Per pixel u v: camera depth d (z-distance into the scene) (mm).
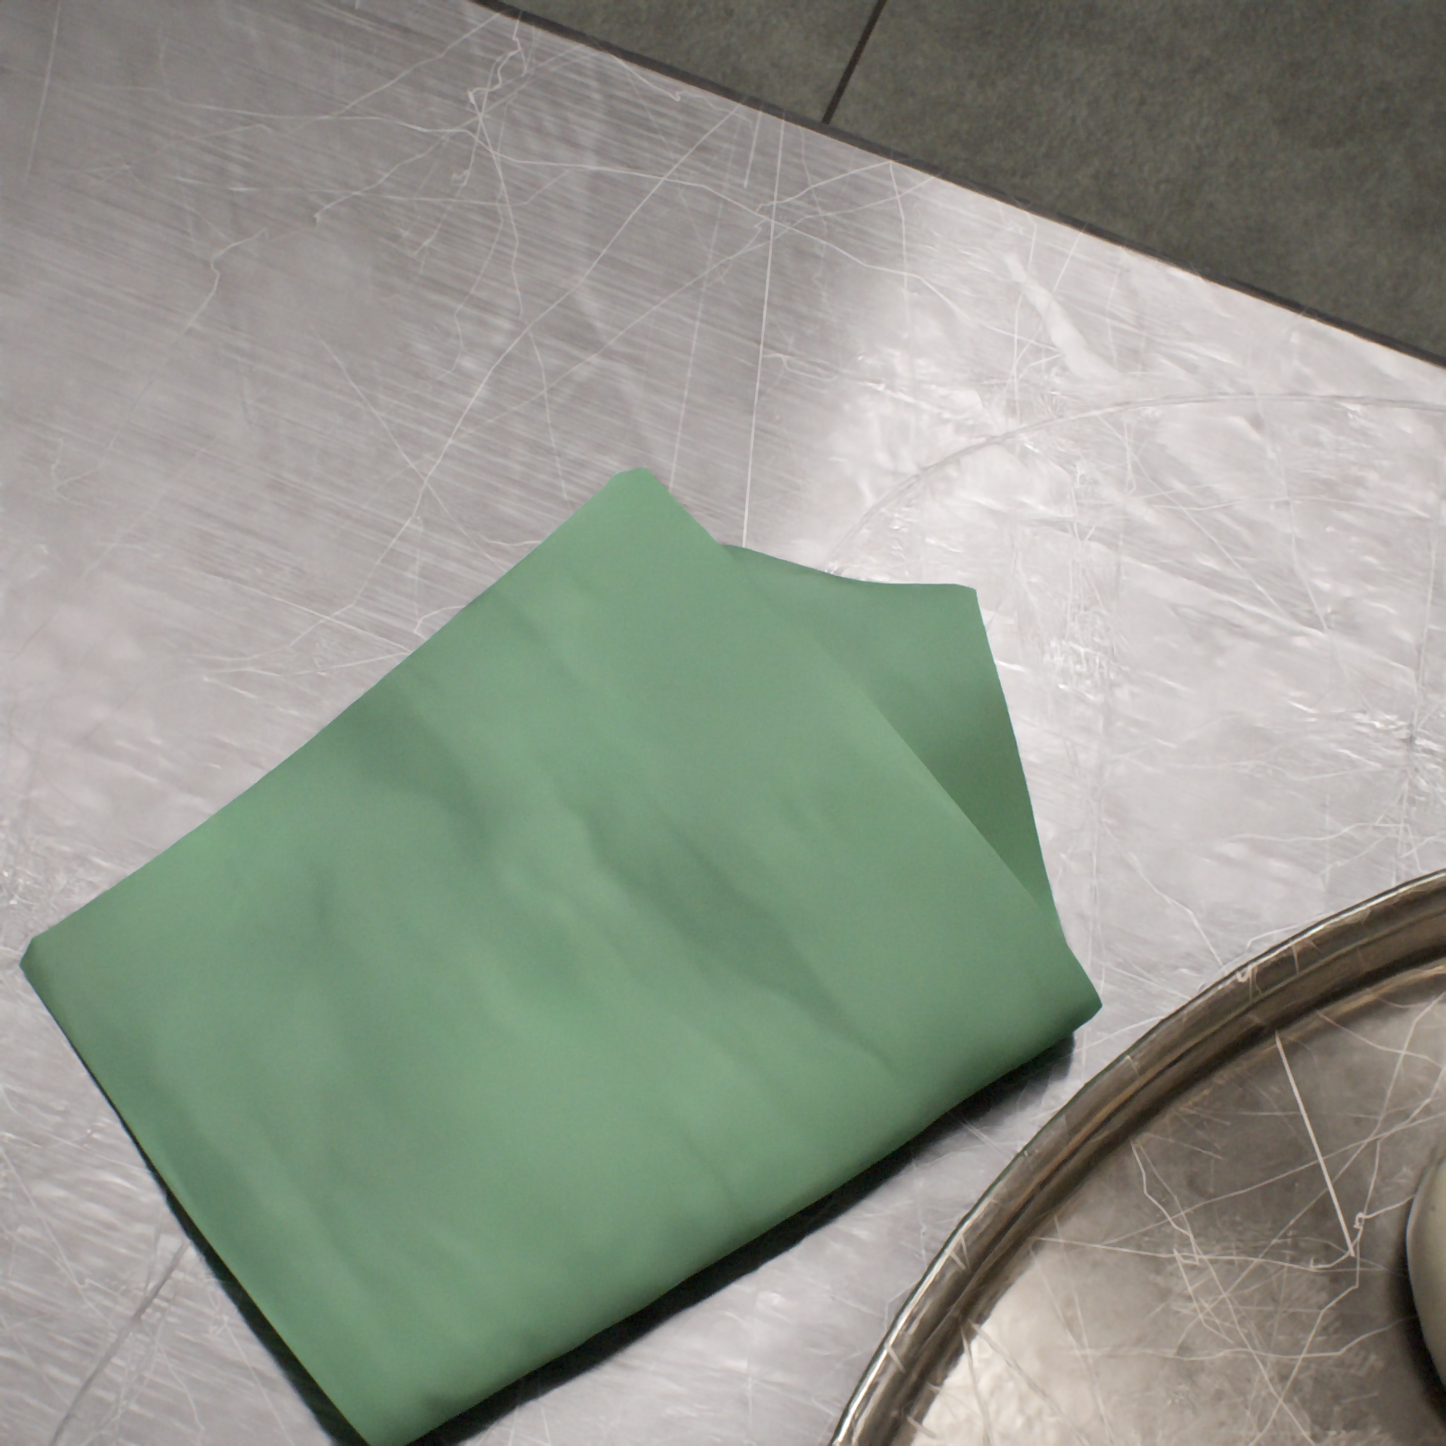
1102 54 1522
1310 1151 438
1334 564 472
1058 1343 427
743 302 483
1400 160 1508
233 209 485
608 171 490
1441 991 447
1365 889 453
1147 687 463
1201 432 479
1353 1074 442
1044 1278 430
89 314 477
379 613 462
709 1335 426
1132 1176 435
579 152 491
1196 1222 433
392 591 463
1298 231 1492
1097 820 455
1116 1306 429
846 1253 431
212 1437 418
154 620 460
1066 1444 422
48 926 442
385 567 464
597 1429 421
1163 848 454
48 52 494
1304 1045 443
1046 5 1531
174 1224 428
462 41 498
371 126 491
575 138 492
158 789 450
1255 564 471
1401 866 455
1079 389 480
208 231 483
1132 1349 427
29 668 456
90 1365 420
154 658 458
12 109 490
